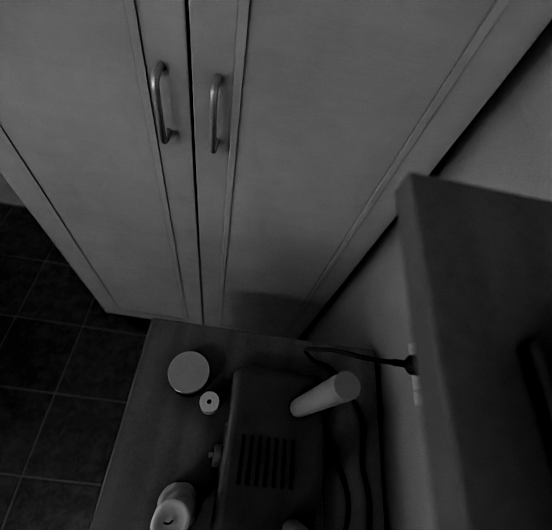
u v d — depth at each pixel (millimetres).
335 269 802
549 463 128
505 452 128
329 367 589
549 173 332
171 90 437
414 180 199
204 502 468
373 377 603
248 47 382
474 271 171
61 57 412
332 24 354
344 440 541
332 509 490
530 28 339
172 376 503
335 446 534
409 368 388
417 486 452
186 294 1021
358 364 610
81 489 1036
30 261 1378
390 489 517
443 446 130
